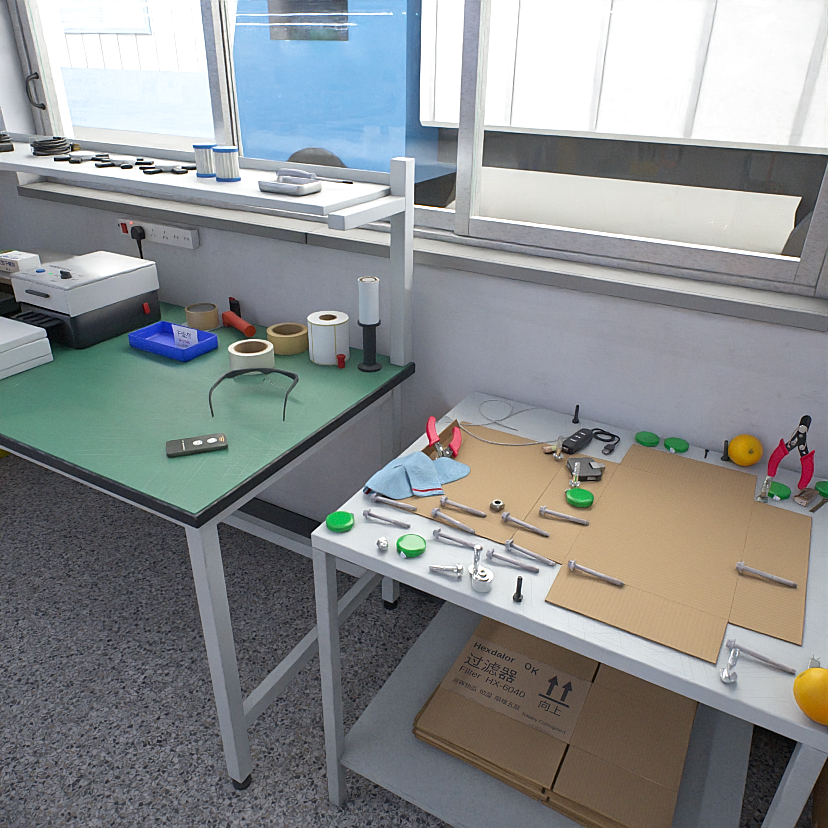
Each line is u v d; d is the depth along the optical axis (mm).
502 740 1428
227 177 1527
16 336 1603
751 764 1631
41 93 2208
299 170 1512
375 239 1705
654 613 1017
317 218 1865
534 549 1145
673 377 1458
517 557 1130
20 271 1768
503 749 1410
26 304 1771
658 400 1495
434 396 1791
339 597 2105
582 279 1453
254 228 1840
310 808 1518
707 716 1559
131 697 1768
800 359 1321
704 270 1449
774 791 1572
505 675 1577
